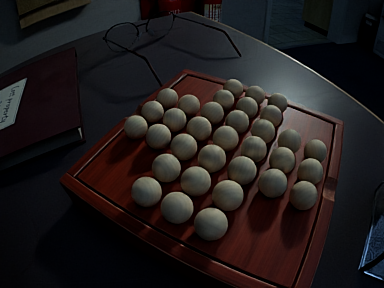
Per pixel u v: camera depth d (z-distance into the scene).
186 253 0.109
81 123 0.214
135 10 1.419
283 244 0.111
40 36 1.155
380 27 2.567
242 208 0.127
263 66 0.296
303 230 0.116
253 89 0.180
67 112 0.200
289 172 0.143
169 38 0.363
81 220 0.148
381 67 2.586
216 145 0.140
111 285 0.119
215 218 0.107
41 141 0.176
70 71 0.258
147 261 0.132
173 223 0.116
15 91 0.237
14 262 0.118
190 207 0.115
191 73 0.222
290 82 0.271
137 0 1.374
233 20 1.886
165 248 0.110
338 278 0.118
